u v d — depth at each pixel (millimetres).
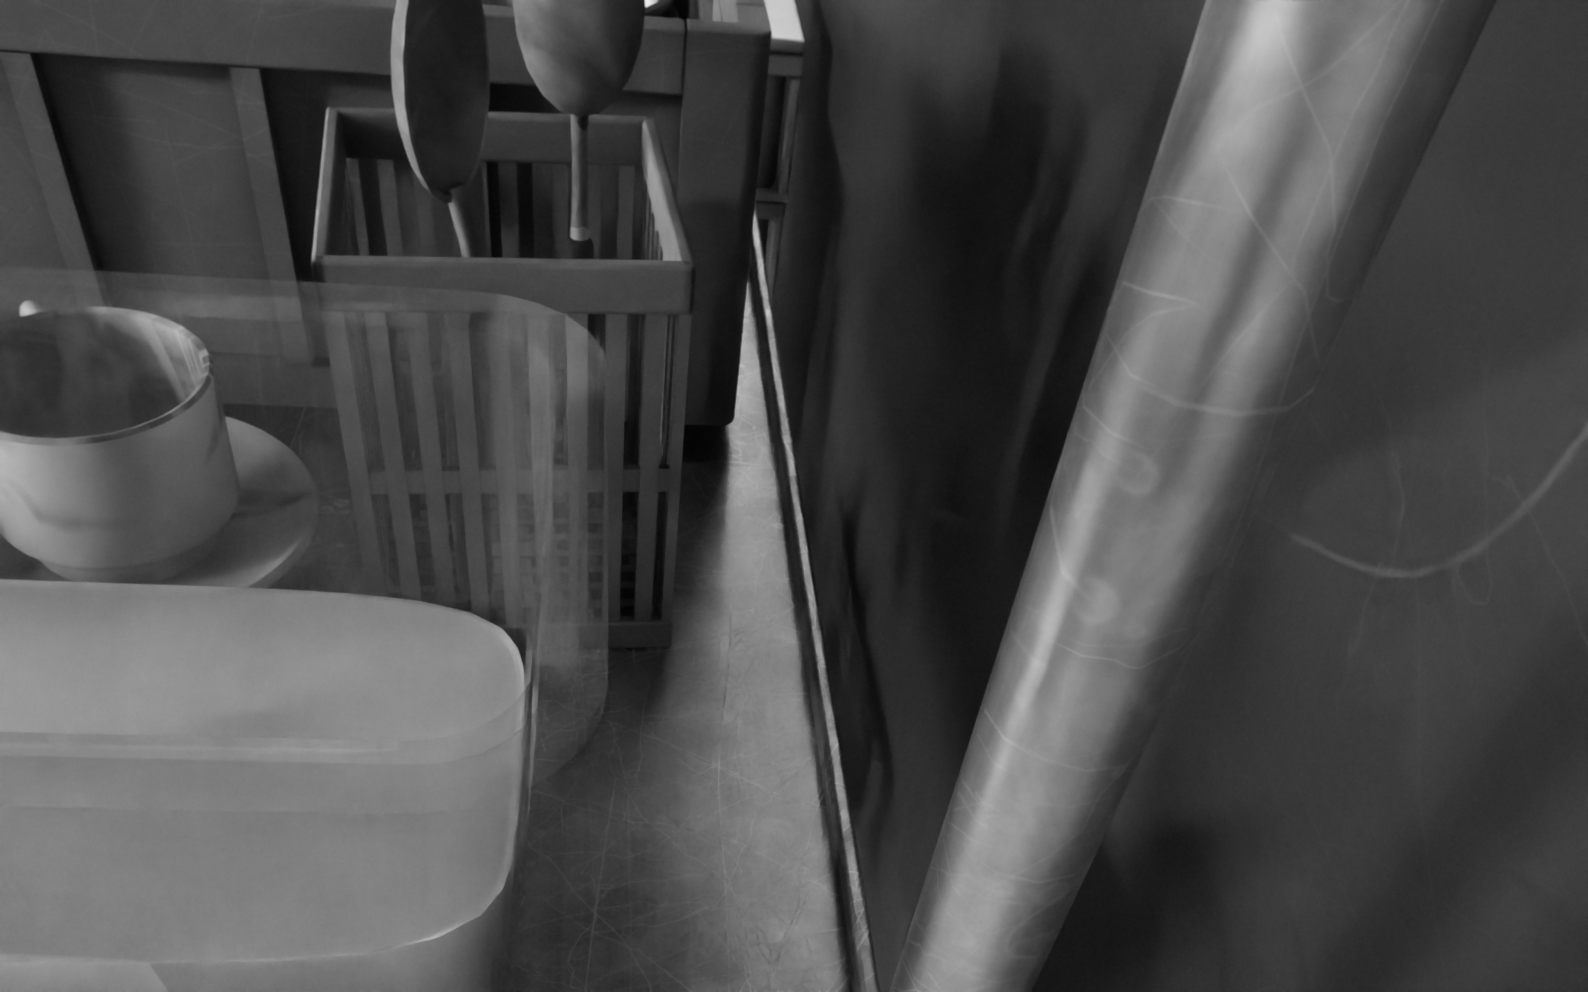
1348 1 110
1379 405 286
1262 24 115
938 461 654
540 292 366
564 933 390
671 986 381
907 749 715
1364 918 290
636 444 508
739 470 548
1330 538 304
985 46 579
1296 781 318
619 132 427
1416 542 273
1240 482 147
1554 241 234
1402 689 277
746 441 562
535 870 405
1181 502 148
